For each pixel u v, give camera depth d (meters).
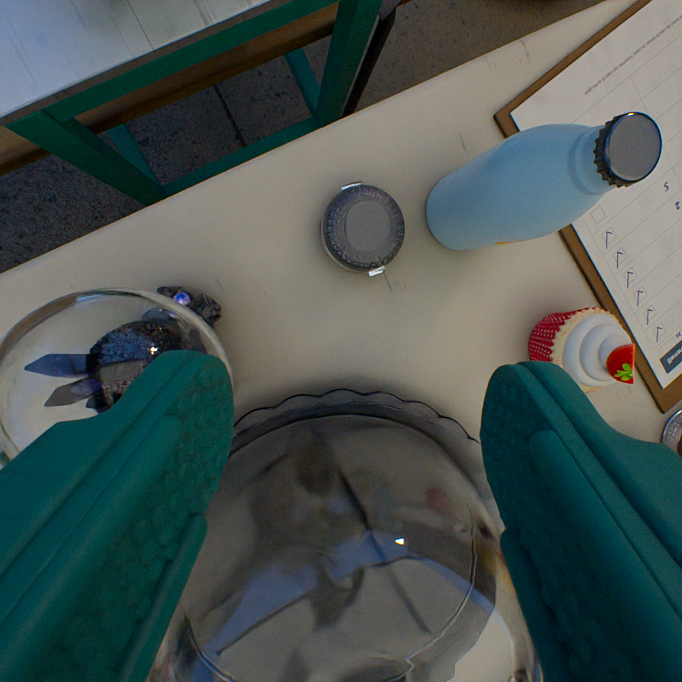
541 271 0.314
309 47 0.928
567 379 0.064
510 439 0.066
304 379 0.289
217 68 0.504
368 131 0.271
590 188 0.163
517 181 0.183
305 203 0.270
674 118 0.310
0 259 0.870
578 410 0.056
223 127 0.918
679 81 0.306
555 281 0.318
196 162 0.918
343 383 0.295
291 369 0.286
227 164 0.744
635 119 0.145
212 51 0.374
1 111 0.316
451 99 0.278
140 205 0.909
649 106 0.304
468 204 0.222
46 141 0.378
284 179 0.265
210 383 0.072
